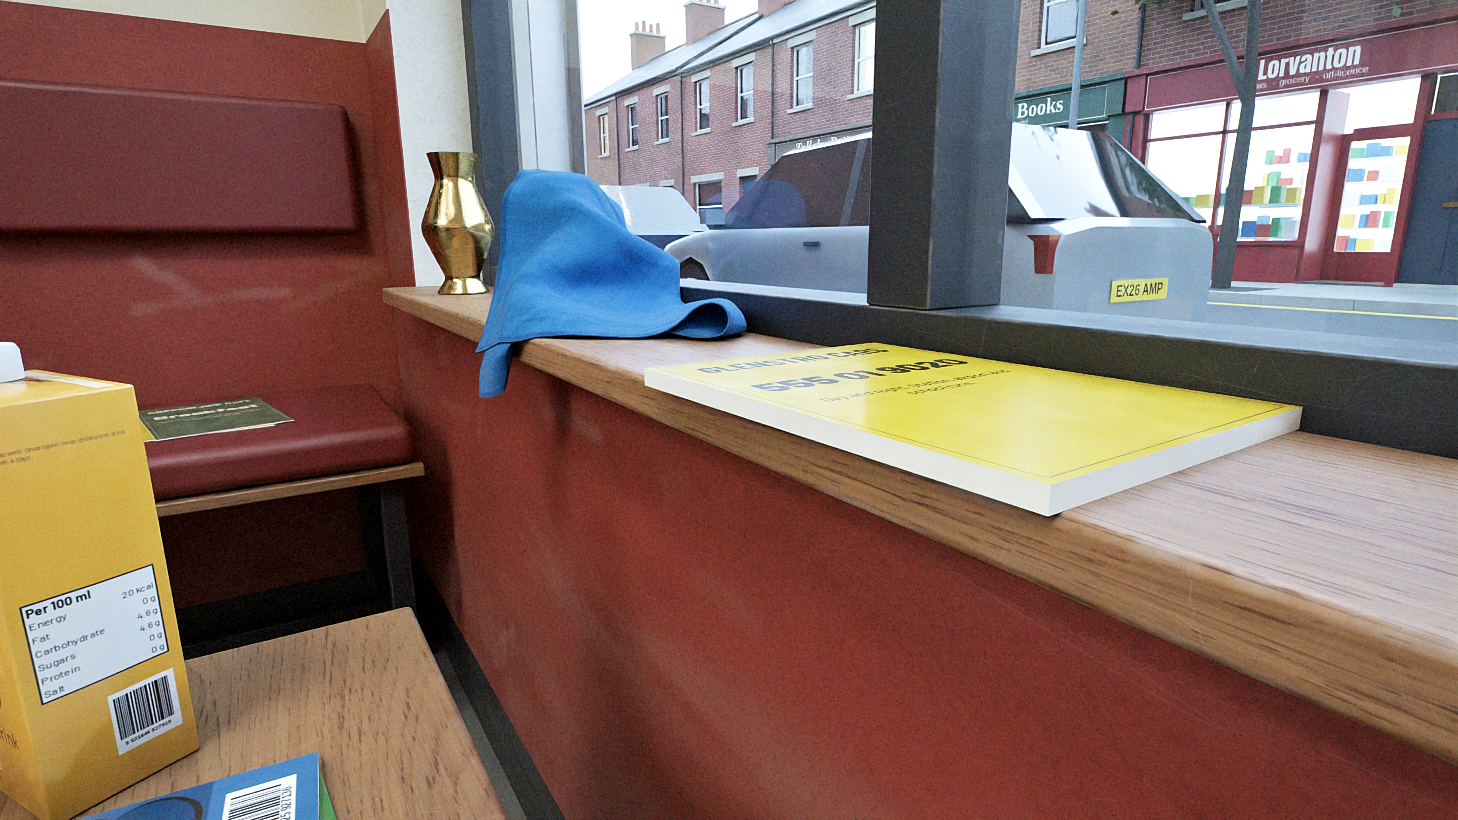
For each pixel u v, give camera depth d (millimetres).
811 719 370
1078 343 334
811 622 360
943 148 391
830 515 337
